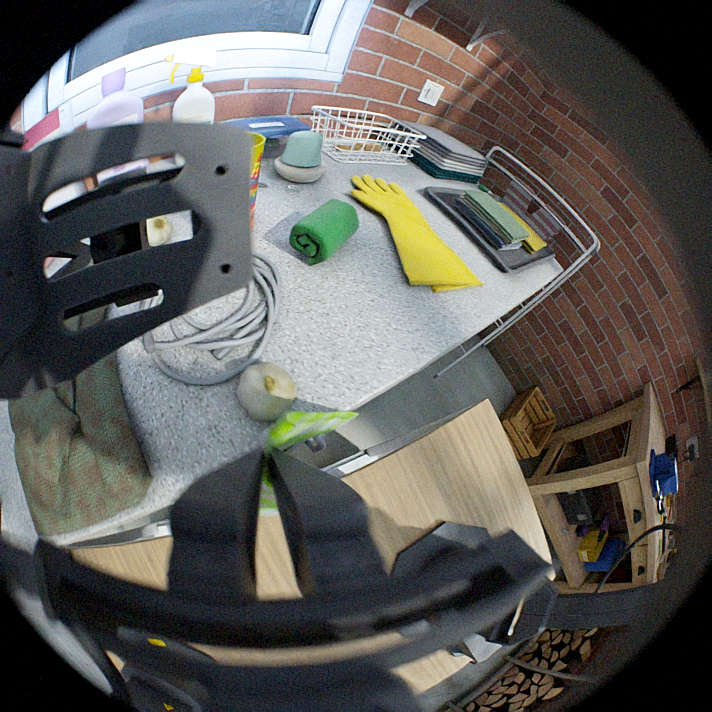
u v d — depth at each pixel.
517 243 0.472
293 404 0.227
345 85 0.403
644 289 0.614
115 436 0.148
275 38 0.222
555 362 1.205
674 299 0.467
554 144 0.668
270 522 0.274
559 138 0.625
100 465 0.135
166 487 0.163
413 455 0.361
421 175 0.545
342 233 0.287
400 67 0.380
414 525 0.314
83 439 0.143
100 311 0.193
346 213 0.287
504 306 0.378
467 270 0.383
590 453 1.098
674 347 0.519
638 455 0.480
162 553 0.209
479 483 0.365
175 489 0.165
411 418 1.253
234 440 0.199
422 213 0.438
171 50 0.132
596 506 0.814
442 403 1.337
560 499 0.961
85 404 0.148
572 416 1.183
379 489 0.327
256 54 0.240
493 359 1.589
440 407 1.323
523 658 0.529
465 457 0.379
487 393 1.451
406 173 0.524
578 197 0.728
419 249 0.354
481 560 0.053
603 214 0.659
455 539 0.306
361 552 0.056
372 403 1.236
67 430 0.128
